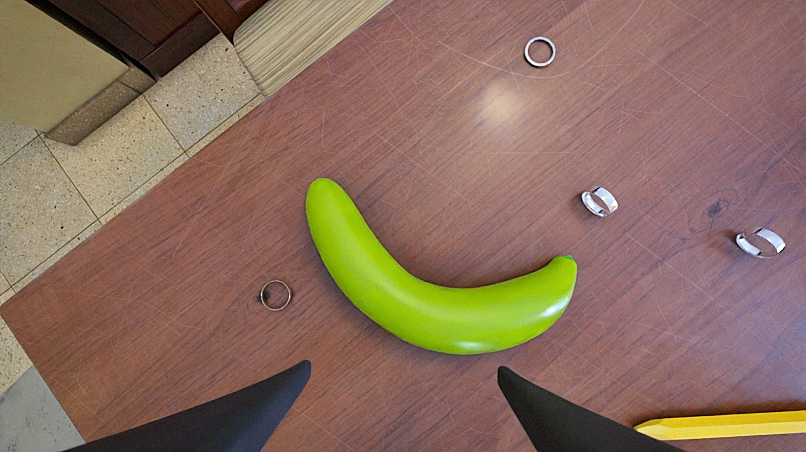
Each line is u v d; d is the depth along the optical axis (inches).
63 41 30.45
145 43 35.16
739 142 8.47
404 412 8.36
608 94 8.65
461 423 8.30
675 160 8.50
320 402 8.44
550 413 3.18
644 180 8.50
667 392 8.19
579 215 8.50
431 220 8.61
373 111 8.83
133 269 8.79
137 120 39.54
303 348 8.53
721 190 8.42
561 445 2.78
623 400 8.21
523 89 8.73
